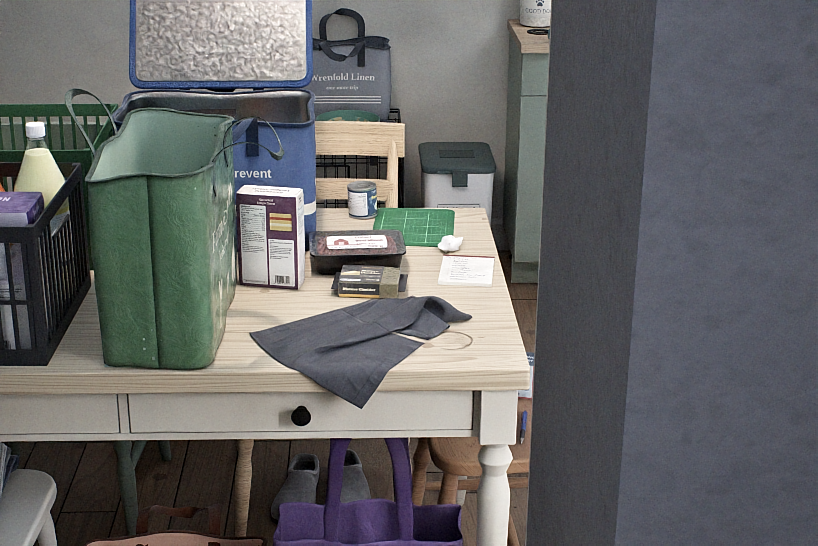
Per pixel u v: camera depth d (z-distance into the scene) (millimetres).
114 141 2356
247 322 2438
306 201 2732
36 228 2189
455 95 4716
